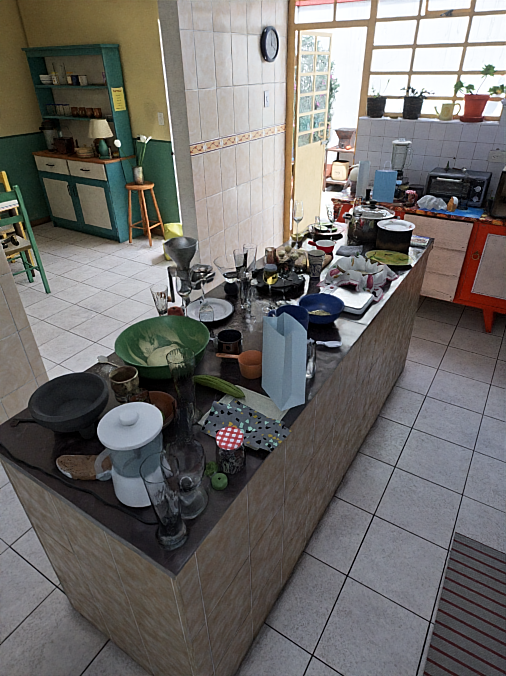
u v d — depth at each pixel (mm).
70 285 3958
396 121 3194
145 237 5031
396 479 2065
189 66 2646
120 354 1335
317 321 1571
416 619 1547
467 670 1411
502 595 1606
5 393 2199
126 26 4029
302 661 1444
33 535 1849
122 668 1435
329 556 1749
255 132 3432
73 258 4515
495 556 1732
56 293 3823
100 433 883
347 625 1534
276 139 3726
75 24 4328
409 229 2161
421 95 3027
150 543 897
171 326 1494
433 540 1800
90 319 3420
